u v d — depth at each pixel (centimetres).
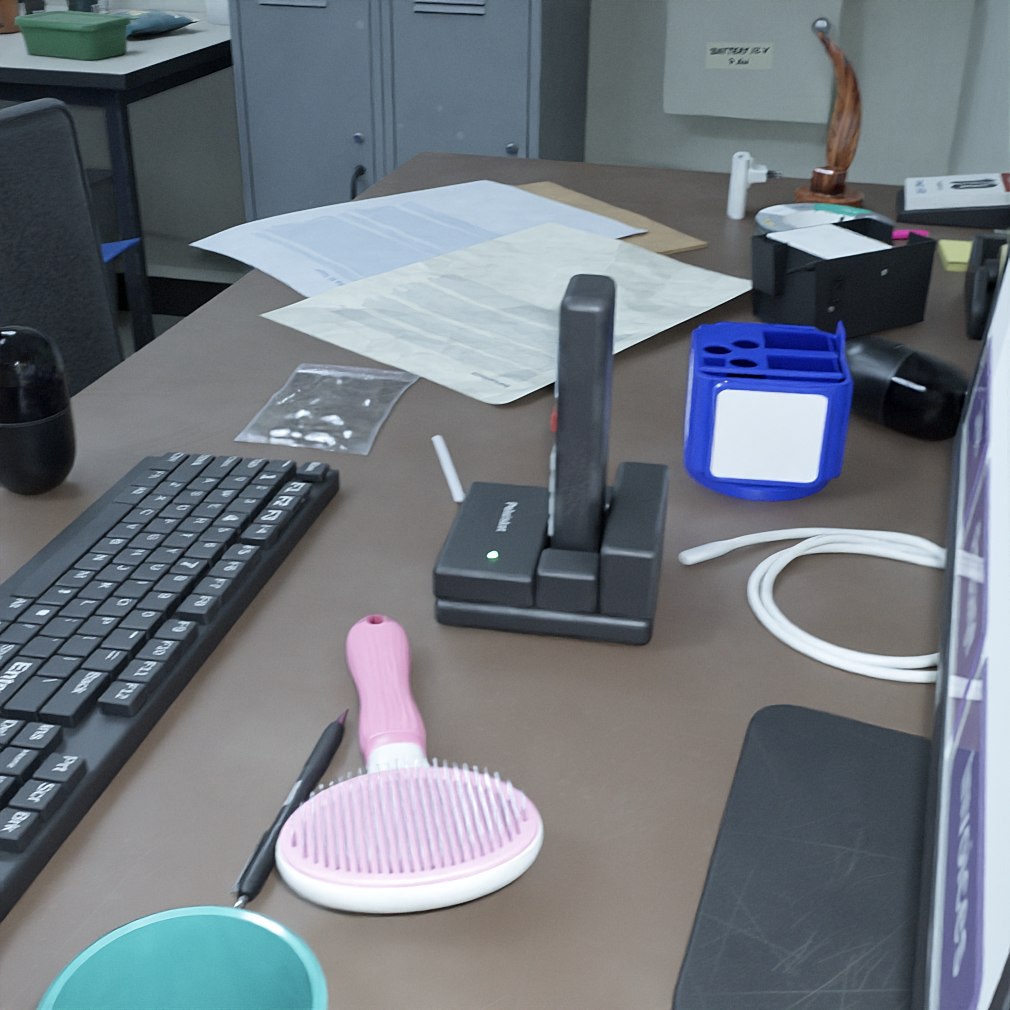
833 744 61.2
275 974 40.5
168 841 56.9
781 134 276.6
